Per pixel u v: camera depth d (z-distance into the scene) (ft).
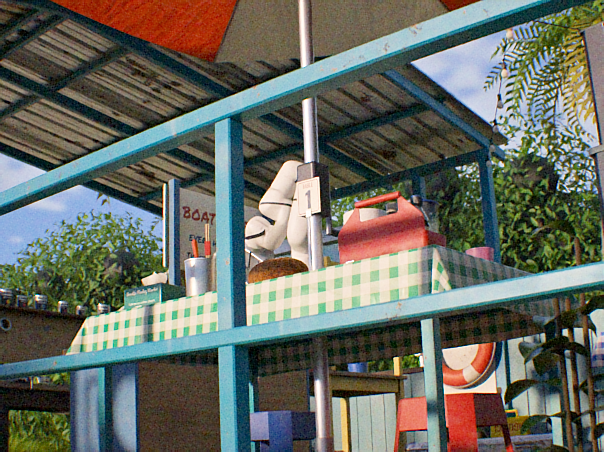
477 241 74.575
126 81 20.114
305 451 14.781
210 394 13.345
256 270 7.602
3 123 22.113
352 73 4.861
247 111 5.329
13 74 19.157
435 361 6.054
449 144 22.549
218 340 5.101
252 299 7.108
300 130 21.647
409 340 8.947
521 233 74.522
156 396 12.505
